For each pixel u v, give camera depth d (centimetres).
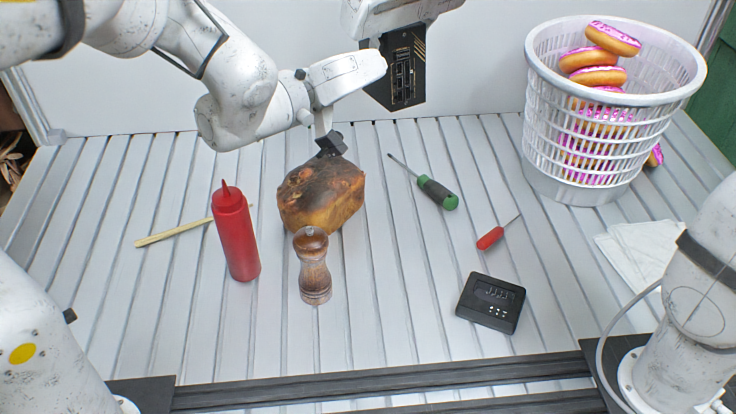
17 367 49.6
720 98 153.2
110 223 103.9
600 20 105.7
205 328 87.1
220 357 84.7
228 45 59.9
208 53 60.2
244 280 93.3
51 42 35.9
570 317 88.6
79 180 112.8
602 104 88.5
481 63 120.8
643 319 88.4
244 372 81.6
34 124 116.9
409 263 96.8
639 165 100.9
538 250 99.1
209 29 61.2
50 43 35.9
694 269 50.7
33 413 55.1
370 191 110.5
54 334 51.9
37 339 49.9
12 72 108.4
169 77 115.7
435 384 77.8
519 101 128.8
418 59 82.5
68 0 34.0
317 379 77.4
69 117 119.9
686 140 122.8
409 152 119.6
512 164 116.7
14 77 109.2
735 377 77.7
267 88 61.1
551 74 90.4
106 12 38.0
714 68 154.2
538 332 87.6
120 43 47.4
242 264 90.4
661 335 67.9
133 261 97.1
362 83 69.6
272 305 90.3
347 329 88.4
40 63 110.8
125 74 114.3
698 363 63.8
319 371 83.0
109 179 113.1
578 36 118.7
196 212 106.1
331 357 83.4
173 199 108.7
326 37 113.1
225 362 82.8
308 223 97.0
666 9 116.3
